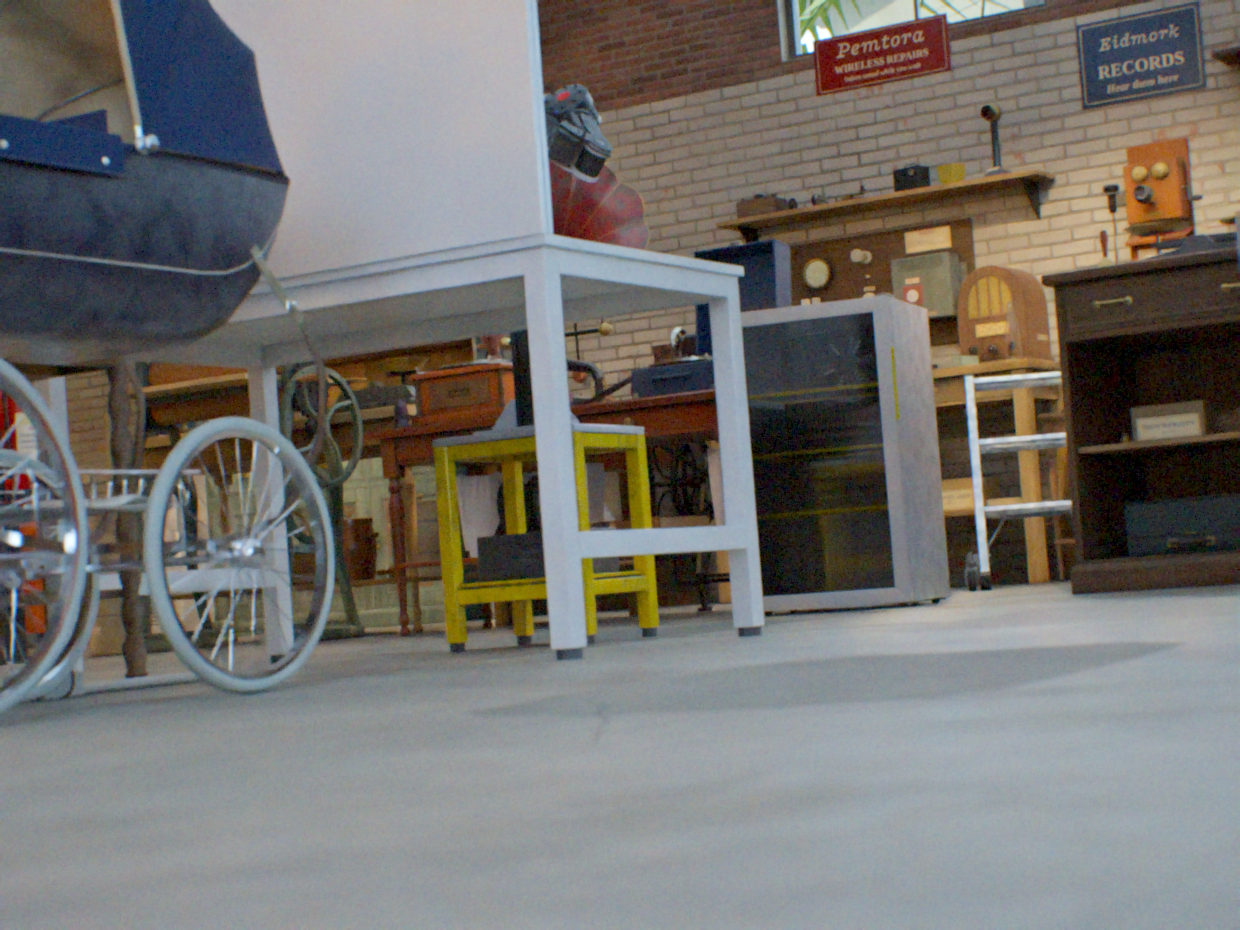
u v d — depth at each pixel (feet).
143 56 11.311
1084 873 3.014
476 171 13.229
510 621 25.973
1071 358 20.282
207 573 16.294
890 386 20.176
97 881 3.767
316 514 11.917
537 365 13.064
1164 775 4.186
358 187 13.687
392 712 8.543
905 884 3.036
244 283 11.966
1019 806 3.857
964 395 28.645
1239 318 19.367
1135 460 21.541
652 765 5.258
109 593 13.966
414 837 4.083
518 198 13.073
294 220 13.949
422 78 13.436
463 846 3.881
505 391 24.078
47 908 3.461
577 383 33.492
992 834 3.503
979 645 10.675
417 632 25.867
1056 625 12.612
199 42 11.694
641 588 16.441
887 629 14.089
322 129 13.834
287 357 16.889
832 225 31.304
